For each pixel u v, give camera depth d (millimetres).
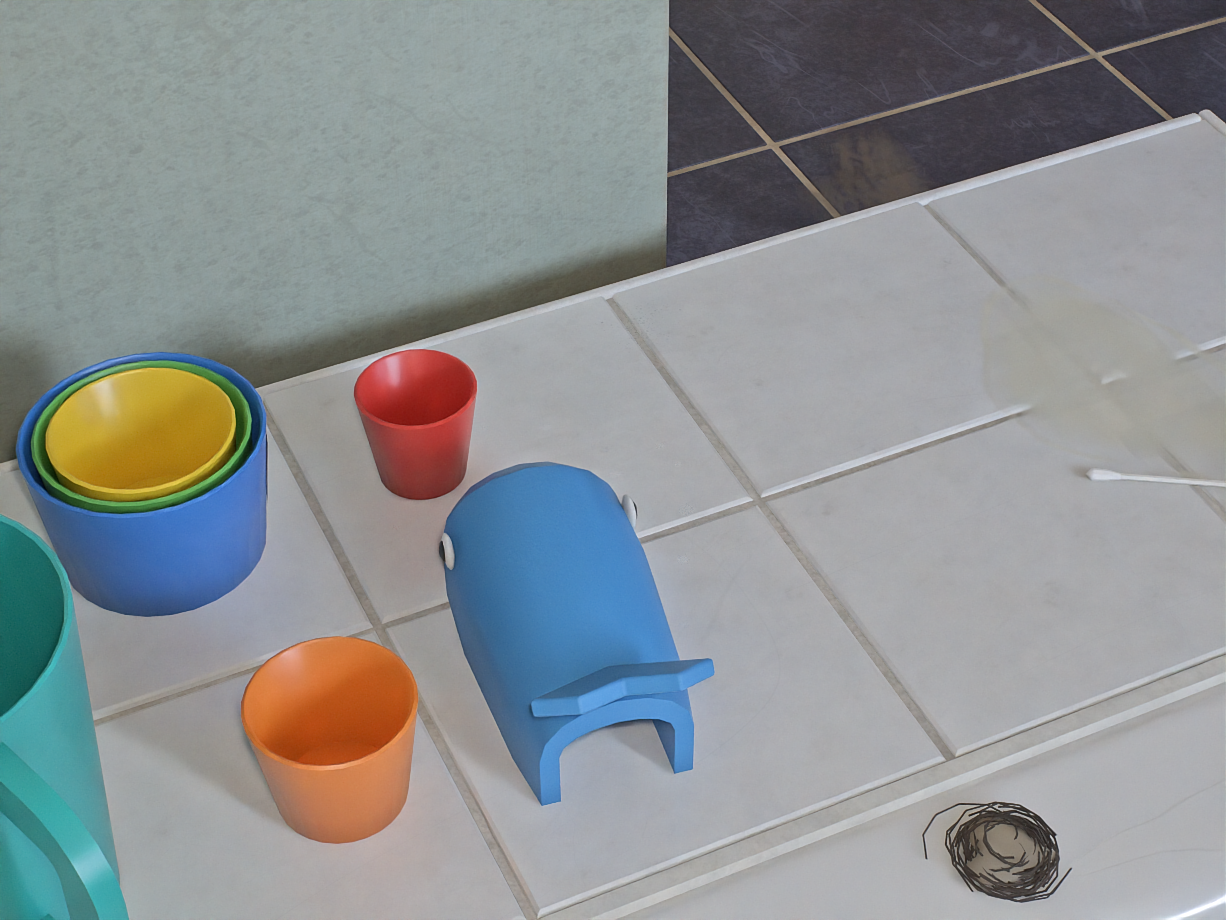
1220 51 2060
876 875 699
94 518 741
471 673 762
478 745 738
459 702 752
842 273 924
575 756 734
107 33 802
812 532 811
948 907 690
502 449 846
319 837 705
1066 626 775
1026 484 829
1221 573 794
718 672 761
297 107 857
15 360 875
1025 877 694
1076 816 716
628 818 715
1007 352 884
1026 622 777
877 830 712
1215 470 833
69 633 604
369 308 936
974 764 730
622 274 986
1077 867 701
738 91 2019
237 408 787
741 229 1864
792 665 763
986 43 2074
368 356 886
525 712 708
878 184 1910
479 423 857
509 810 718
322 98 859
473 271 948
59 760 612
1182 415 855
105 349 890
